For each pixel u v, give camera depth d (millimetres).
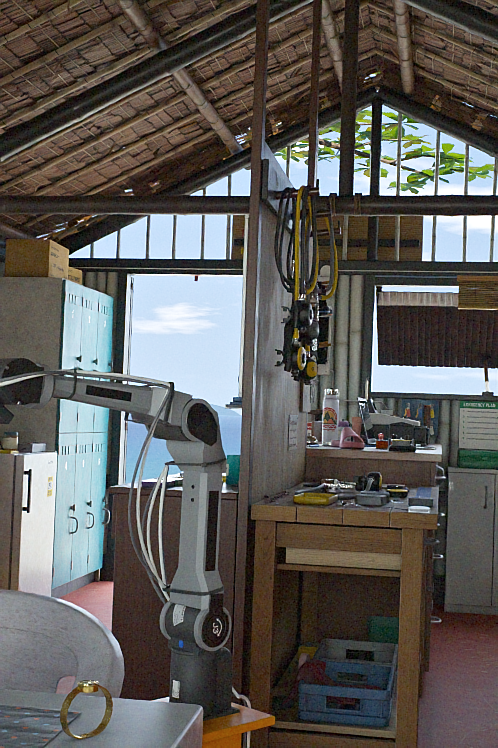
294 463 3962
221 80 5674
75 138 5584
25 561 5269
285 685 3492
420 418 6260
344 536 3028
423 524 2942
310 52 5812
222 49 5251
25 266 5857
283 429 3659
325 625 4314
